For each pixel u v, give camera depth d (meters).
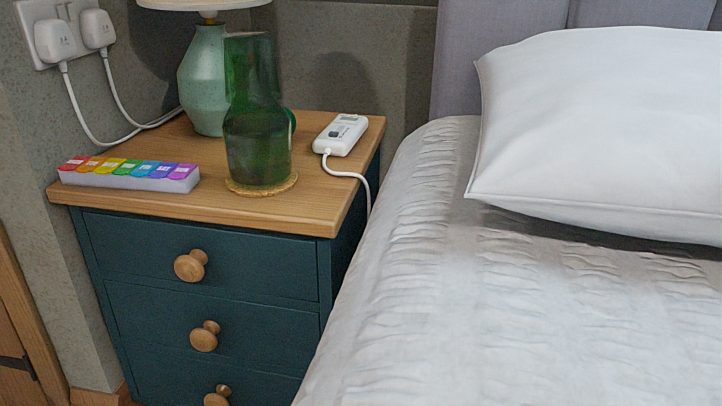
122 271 0.752
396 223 0.506
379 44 1.251
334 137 0.781
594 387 0.314
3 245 0.743
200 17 1.052
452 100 0.860
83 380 0.897
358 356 0.340
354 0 1.204
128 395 0.926
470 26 0.796
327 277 0.674
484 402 0.295
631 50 0.544
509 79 0.580
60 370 0.885
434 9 1.185
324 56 1.295
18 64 0.638
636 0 0.730
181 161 0.755
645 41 0.560
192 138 0.833
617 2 0.737
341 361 0.344
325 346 0.377
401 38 1.233
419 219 0.497
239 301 0.732
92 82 0.768
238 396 0.843
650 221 0.395
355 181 0.708
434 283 0.393
